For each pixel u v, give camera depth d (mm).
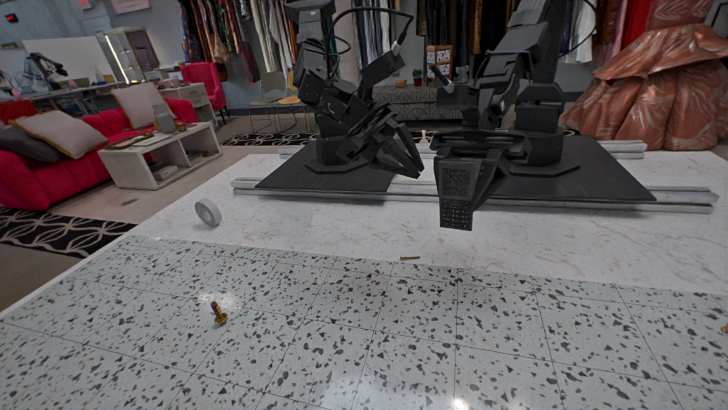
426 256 581
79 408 400
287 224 740
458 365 392
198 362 439
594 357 381
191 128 3520
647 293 453
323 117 864
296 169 920
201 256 665
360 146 398
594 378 360
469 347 411
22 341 512
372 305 493
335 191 825
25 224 2778
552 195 631
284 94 6164
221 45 5481
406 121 4290
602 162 732
